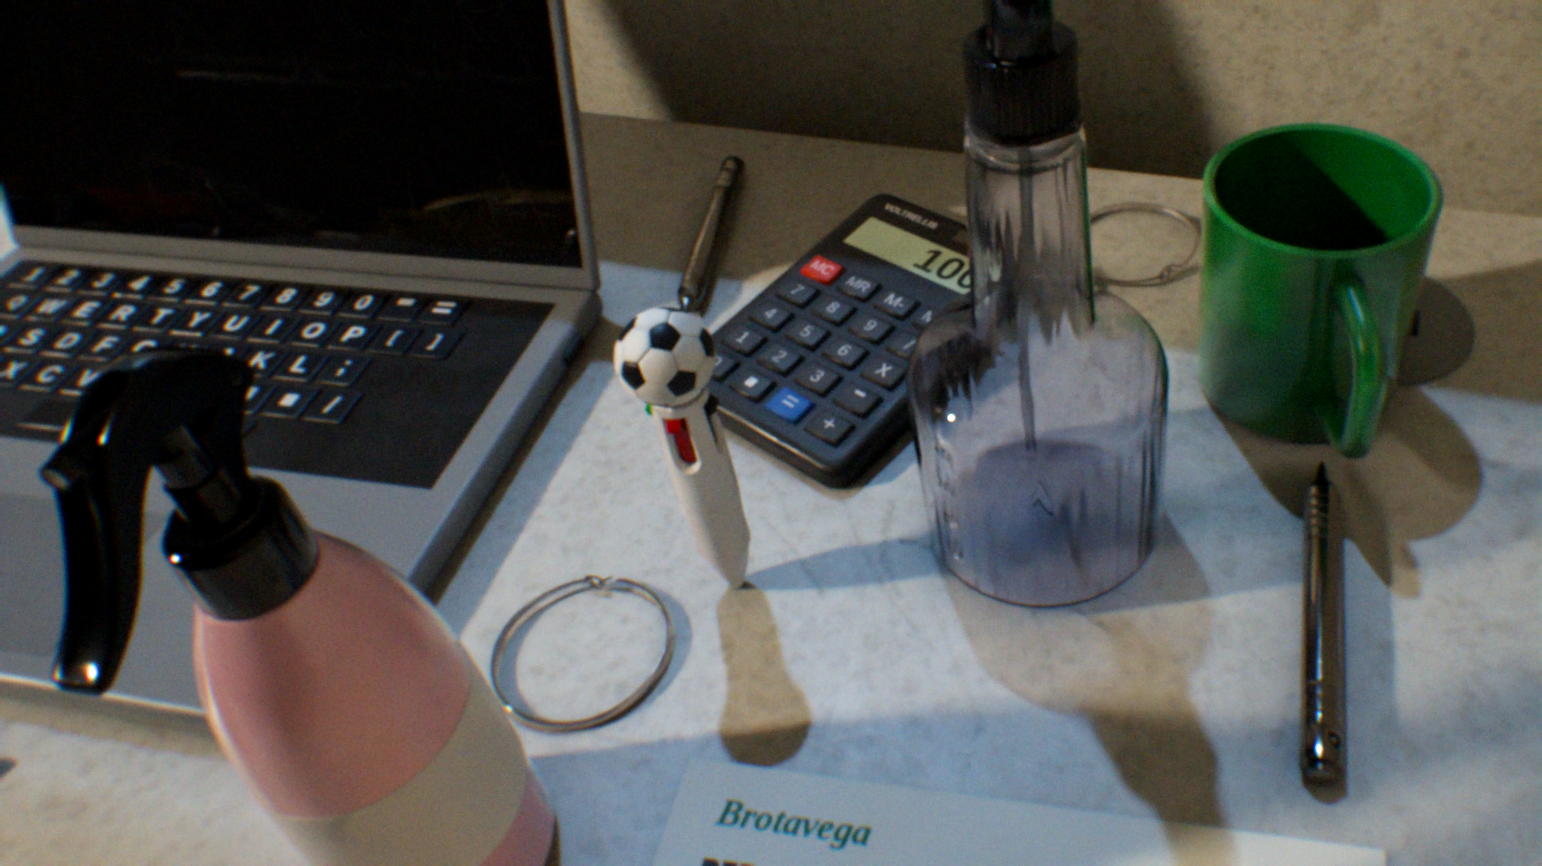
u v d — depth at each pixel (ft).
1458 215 1.853
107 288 1.927
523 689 1.362
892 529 1.489
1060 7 2.059
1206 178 1.458
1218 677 1.296
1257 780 1.206
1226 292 1.448
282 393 1.696
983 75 1.047
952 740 1.268
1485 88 1.910
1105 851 1.162
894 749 1.267
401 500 1.528
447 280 1.872
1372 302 1.376
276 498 0.900
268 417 1.667
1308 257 1.336
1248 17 1.962
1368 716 1.247
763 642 1.381
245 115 1.845
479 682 1.088
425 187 1.816
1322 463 1.475
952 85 2.229
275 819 0.999
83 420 0.793
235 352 1.775
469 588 1.478
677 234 1.998
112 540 0.778
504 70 1.713
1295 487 1.482
